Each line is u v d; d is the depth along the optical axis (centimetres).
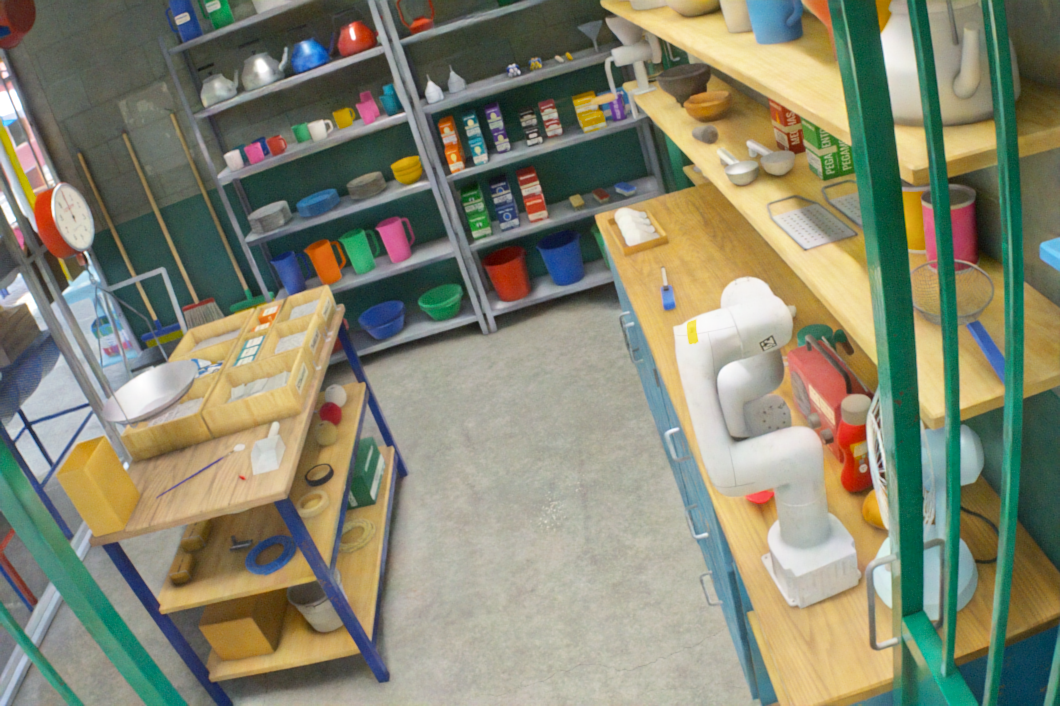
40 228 188.3
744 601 178.6
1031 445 119.1
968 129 82.5
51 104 402.6
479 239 432.5
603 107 417.5
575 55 405.5
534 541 293.3
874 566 94.7
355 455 291.0
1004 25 45.3
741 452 121.1
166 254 445.8
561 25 409.3
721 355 118.5
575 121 431.7
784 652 120.6
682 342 119.7
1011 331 55.0
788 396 177.9
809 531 125.4
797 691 113.6
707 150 196.6
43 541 83.4
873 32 66.3
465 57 413.1
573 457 331.1
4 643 287.5
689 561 262.9
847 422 139.5
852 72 68.1
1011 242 51.8
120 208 431.8
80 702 80.9
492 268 438.4
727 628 234.1
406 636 267.9
